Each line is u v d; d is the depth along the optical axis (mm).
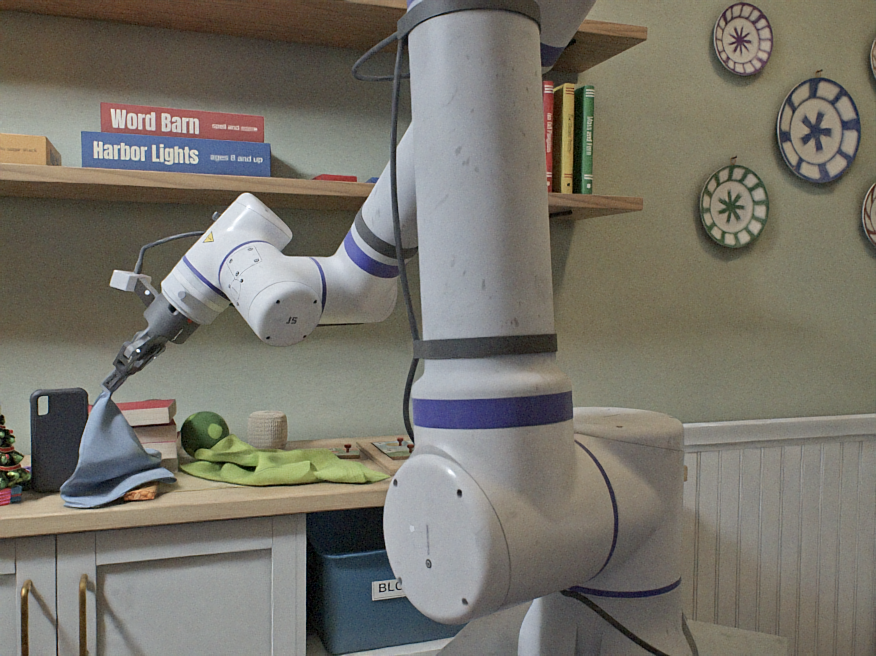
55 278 1497
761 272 2020
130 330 1544
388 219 1095
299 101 1625
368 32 1541
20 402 1490
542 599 890
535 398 726
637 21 1866
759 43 1968
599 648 836
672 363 1949
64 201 1495
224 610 1223
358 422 1701
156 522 1163
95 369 1528
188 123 1341
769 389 2048
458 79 740
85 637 1122
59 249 1497
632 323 1907
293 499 1226
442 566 722
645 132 1890
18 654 1127
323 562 1295
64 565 1140
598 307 1874
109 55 1506
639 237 1900
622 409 948
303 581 1254
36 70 1469
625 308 1898
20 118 1464
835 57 2058
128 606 1178
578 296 1856
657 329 1930
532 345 741
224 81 1576
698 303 1964
